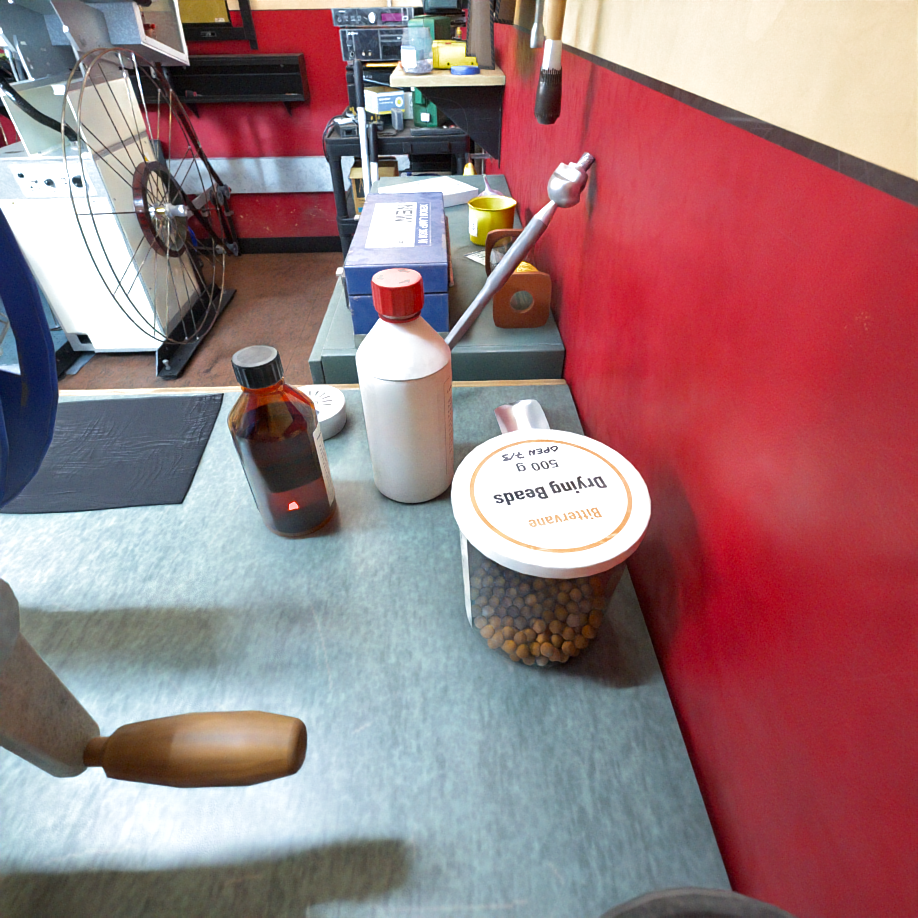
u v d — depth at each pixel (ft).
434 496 1.513
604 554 0.881
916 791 0.521
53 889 0.867
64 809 0.953
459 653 1.170
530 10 2.677
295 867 0.885
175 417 1.836
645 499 0.975
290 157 9.981
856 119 0.577
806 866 0.691
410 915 0.837
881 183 0.546
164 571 1.347
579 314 1.822
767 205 0.740
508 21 2.413
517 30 3.157
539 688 1.109
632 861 0.886
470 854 0.896
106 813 0.947
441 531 1.437
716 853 0.893
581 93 1.725
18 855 0.902
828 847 0.648
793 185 0.684
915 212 0.507
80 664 1.161
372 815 0.940
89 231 6.720
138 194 6.528
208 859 0.895
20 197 6.460
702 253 0.932
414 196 2.496
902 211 0.521
